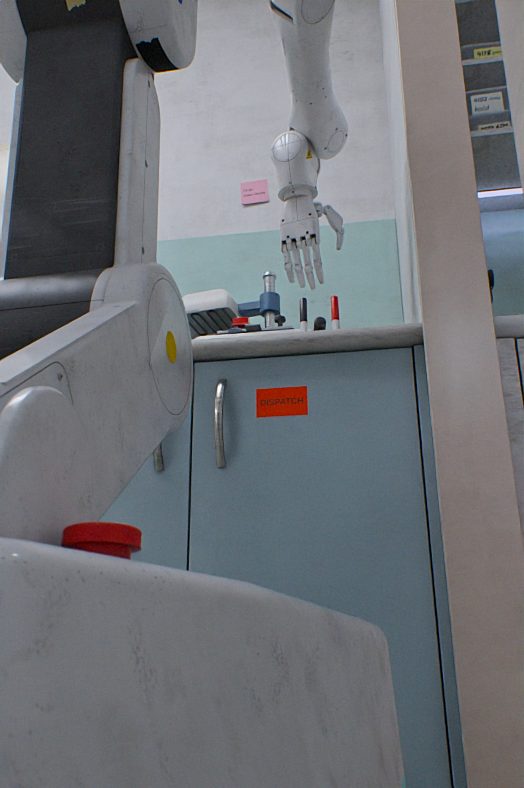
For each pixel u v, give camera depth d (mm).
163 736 328
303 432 1242
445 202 1284
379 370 1261
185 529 1214
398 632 1112
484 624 1040
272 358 1298
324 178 2130
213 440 1261
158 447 1244
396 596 1130
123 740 309
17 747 269
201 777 337
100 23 798
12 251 729
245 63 2321
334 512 1188
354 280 1996
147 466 1262
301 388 1270
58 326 648
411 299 1557
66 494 415
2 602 293
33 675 287
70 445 425
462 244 1251
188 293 2057
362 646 603
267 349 1288
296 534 1184
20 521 365
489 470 1113
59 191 740
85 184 737
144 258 762
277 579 1164
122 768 303
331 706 484
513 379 1217
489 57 1811
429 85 1374
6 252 732
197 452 1257
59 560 323
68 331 544
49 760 278
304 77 1366
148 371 641
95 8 794
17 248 729
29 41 810
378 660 641
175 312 731
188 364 760
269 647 422
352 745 504
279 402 1267
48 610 305
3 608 292
